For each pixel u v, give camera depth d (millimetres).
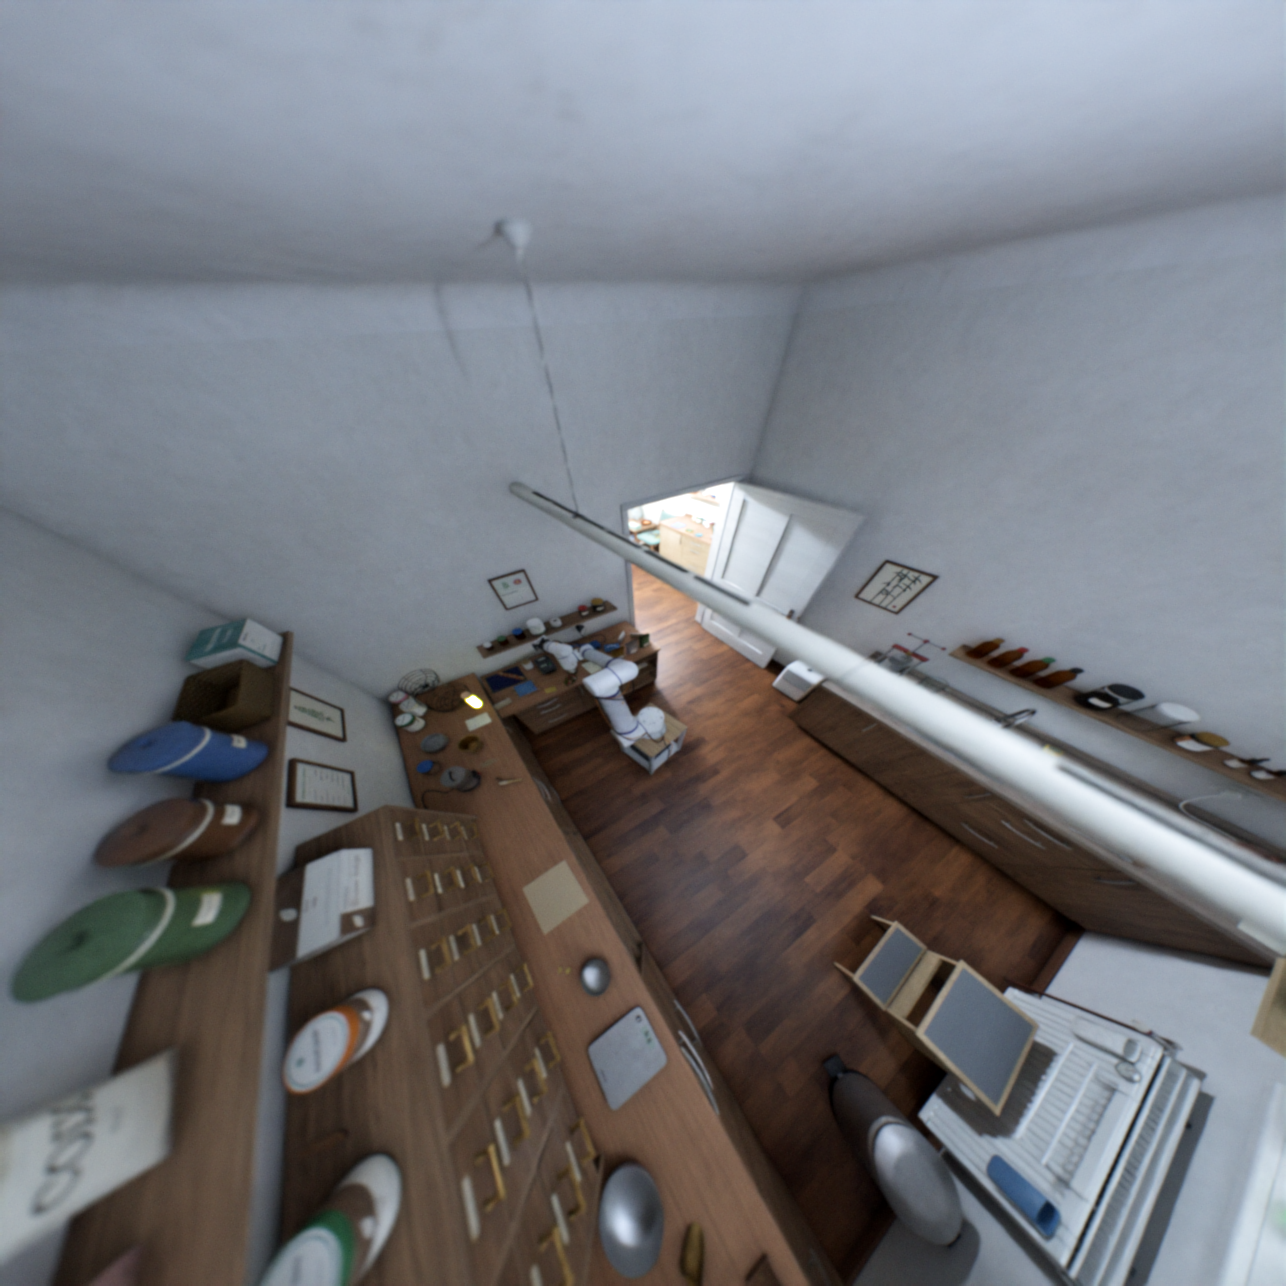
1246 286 857
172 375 904
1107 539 1267
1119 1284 848
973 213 734
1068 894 1689
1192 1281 824
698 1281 810
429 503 1462
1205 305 906
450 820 1416
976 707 2000
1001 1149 1114
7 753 644
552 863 1505
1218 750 1343
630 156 414
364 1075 679
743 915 1915
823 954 1774
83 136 311
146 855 632
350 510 1338
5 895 545
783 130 387
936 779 1935
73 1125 410
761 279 1322
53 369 816
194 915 597
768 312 1553
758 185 519
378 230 571
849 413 1679
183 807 698
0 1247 343
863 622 2306
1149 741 1400
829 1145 1355
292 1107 655
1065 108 389
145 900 555
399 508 1419
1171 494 1108
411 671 2175
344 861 889
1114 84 354
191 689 1048
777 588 2581
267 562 1334
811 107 352
